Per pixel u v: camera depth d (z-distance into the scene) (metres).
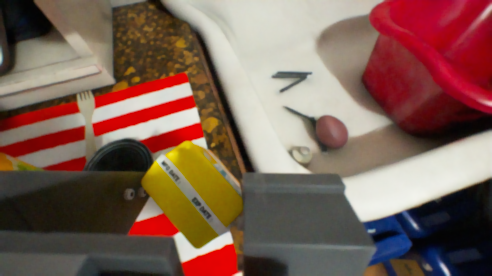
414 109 0.402
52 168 0.283
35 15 0.344
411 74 0.380
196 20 0.437
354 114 0.489
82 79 0.335
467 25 0.507
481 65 0.514
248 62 0.569
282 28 0.540
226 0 0.434
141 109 0.329
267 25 0.518
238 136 0.601
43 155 0.294
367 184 0.247
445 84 0.304
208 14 0.447
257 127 0.294
